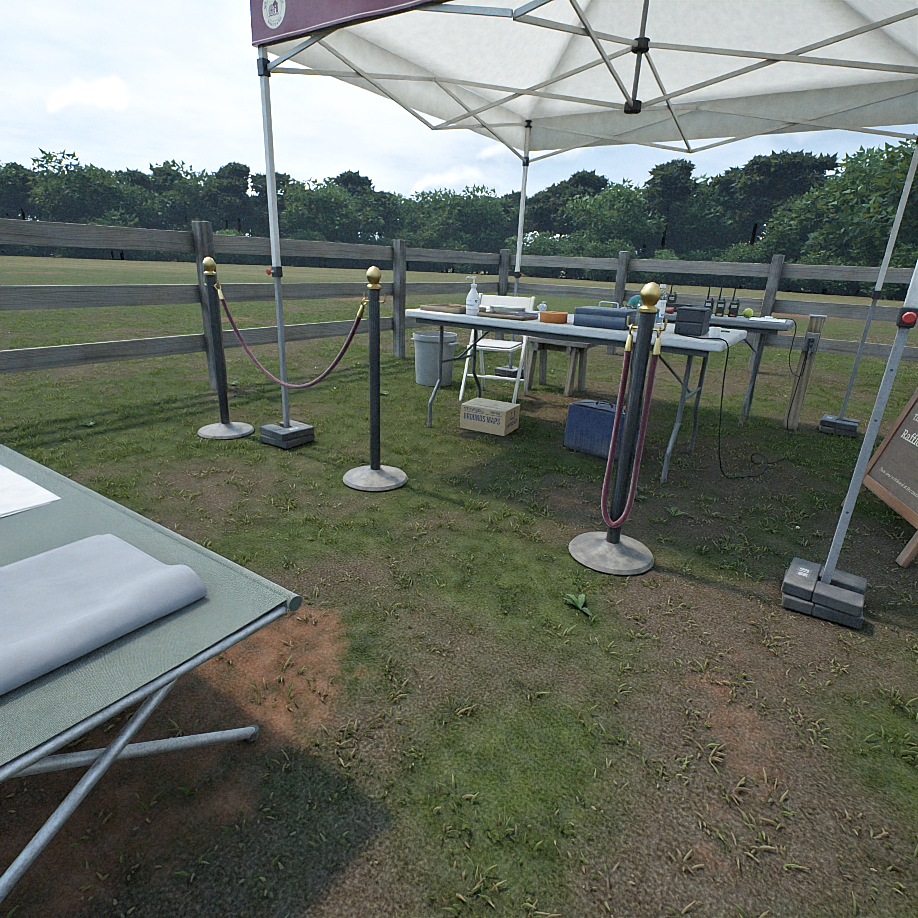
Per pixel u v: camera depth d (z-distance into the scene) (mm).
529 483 2799
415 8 2115
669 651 1612
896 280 5406
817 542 2314
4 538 1227
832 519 2541
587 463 3121
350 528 2254
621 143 4299
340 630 1638
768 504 2675
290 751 1233
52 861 992
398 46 3219
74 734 765
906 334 1561
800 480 3008
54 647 851
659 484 2863
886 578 2059
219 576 1110
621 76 3871
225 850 1023
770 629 1732
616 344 2801
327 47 2865
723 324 3822
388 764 1212
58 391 4097
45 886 953
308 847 1035
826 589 1789
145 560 1116
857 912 969
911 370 6763
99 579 1062
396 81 3365
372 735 1284
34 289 3329
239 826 1067
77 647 868
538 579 1950
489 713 1361
